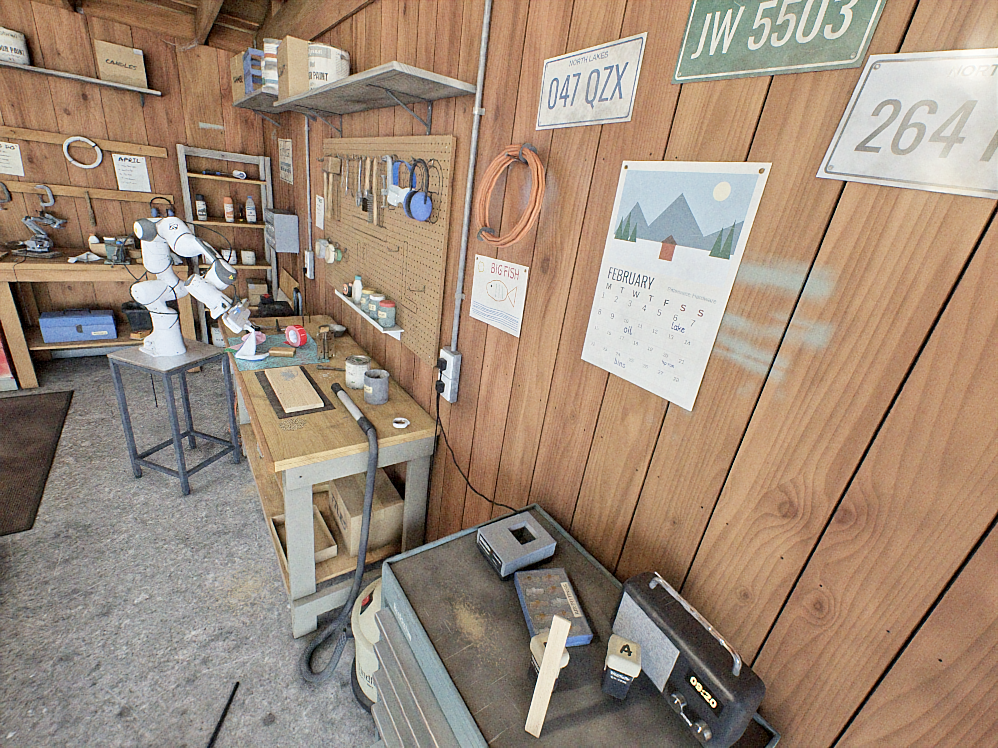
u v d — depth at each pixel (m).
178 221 1.996
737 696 0.670
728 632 0.844
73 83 3.163
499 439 1.411
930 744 0.615
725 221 0.755
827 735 0.722
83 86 3.196
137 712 1.483
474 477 1.572
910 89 0.551
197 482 2.547
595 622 0.930
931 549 0.589
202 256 3.782
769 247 0.706
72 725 1.427
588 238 1.009
